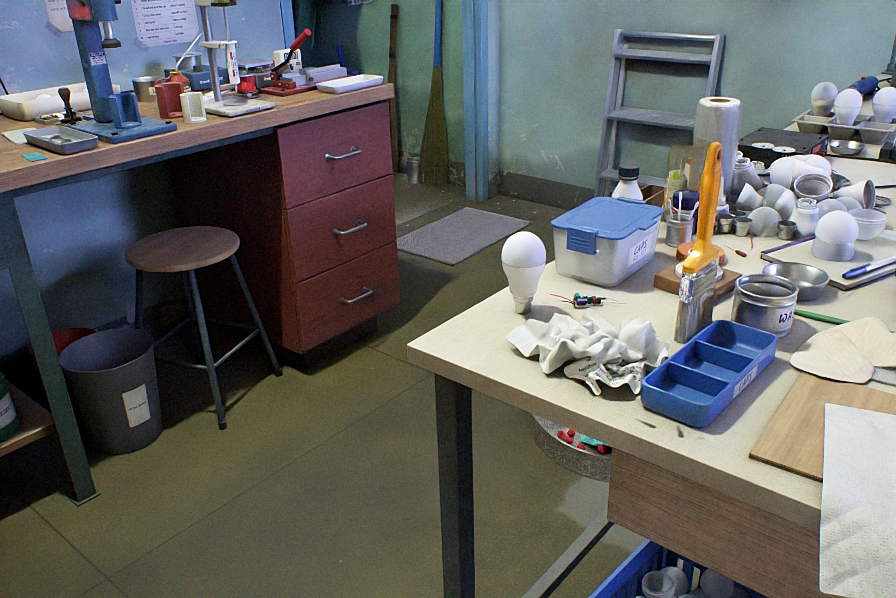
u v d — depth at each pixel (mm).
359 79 2268
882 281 1065
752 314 922
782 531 749
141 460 1995
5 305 2179
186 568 1647
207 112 1931
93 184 2284
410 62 3987
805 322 963
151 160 1767
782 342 919
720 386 801
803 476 695
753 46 2870
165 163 2445
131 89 2298
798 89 2821
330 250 2255
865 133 1703
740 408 797
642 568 1386
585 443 1993
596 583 1575
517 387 847
